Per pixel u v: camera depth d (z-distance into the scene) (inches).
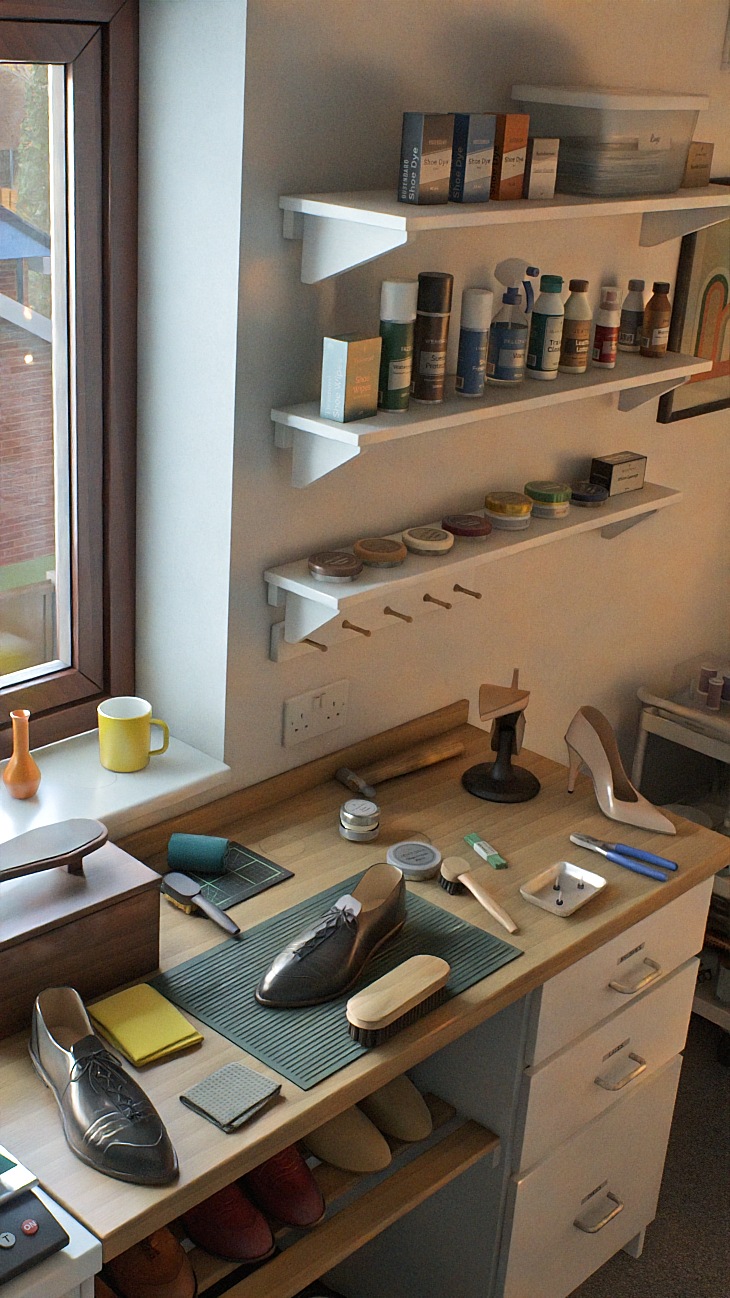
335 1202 105.21
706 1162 122.61
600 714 100.96
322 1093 72.96
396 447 97.76
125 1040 74.62
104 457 92.41
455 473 103.03
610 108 88.83
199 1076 73.57
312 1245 82.86
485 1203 94.40
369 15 84.68
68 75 82.85
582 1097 95.42
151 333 89.88
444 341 90.55
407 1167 88.90
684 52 107.11
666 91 107.00
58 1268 62.01
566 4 96.42
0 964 73.51
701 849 96.95
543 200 89.32
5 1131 69.22
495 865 92.97
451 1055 93.27
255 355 86.38
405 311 86.75
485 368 101.87
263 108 81.27
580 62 99.19
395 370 88.01
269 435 89.15
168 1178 66.50
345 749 102.98
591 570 119.34
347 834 94.83
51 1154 68.03
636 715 131.91
